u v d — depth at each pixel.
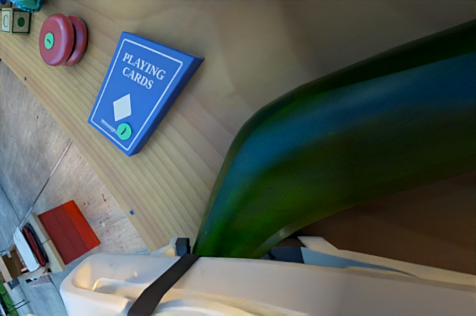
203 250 0.113
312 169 0.060
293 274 0.065
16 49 0.278
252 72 0.085
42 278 2.846
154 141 0.155
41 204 1.993
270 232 0.079
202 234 0.113
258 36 0.082
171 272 0.093
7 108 1.862
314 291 0.058
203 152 0.120
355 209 0.079
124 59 0.131
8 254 2.056
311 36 0.074
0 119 2.117
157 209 0.176
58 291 2.457
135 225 0.209
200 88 0.106
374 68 0.052
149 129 0.143
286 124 0.060
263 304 0.059
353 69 0.055
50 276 2.527
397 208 0.075
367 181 0.058
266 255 0.103
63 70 0.216
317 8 0.073
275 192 0.069
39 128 1.506
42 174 1.746
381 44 0.069
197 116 0.115
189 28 0.099
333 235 0.084
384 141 0.052
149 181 0.174
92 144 0.226
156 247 0.191
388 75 0.050
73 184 1.390
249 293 0.064
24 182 2.177
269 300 0.059
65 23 0.149
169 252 0.136
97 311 0.098
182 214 0.153
